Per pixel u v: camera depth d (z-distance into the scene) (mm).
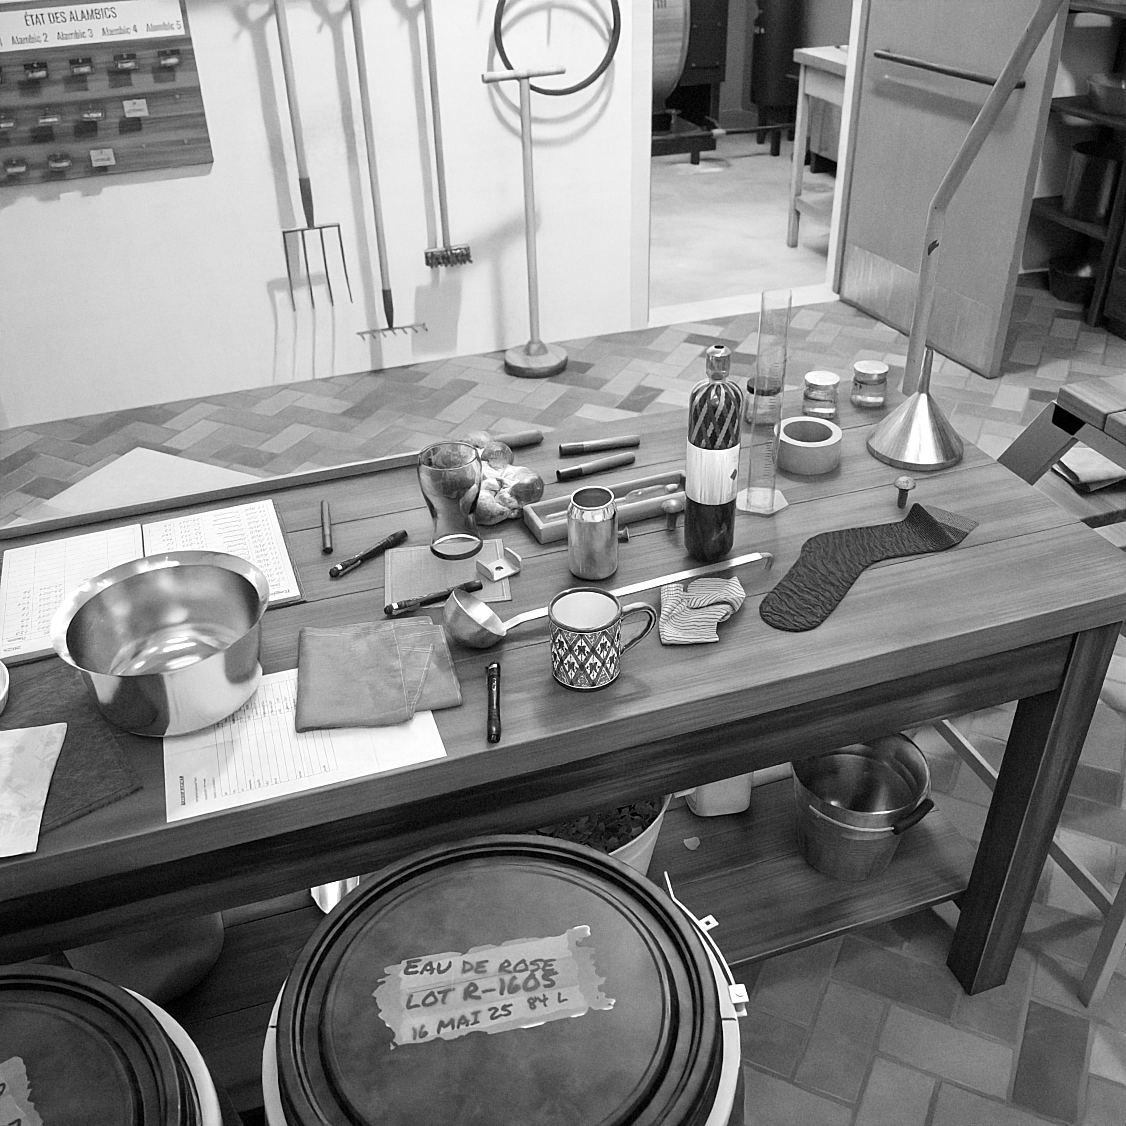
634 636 1298
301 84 3664
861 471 1703
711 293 4876
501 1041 1003
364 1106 953
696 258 5281
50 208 3618
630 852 1747
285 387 4170
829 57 4726
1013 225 3743
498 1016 1024
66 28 3348
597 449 1777
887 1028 1874
